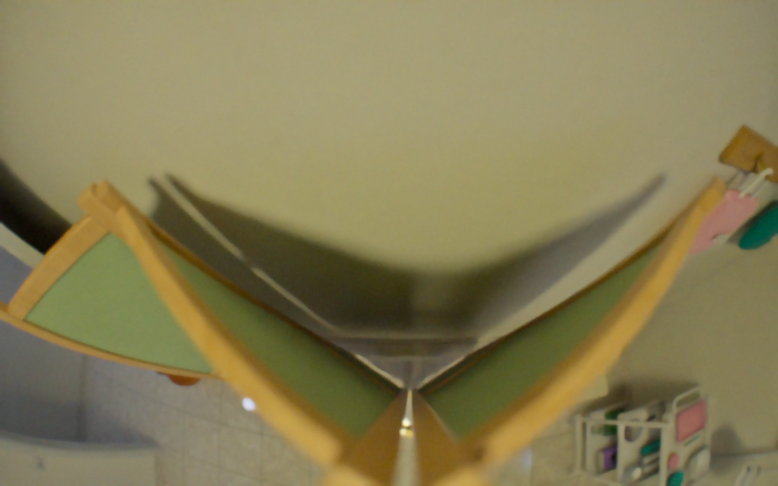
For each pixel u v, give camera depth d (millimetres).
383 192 407
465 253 582
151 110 247
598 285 424
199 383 1563
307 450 134
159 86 221
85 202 216
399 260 617
